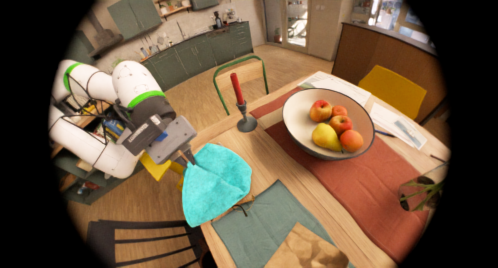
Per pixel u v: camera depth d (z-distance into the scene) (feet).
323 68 6.854
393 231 0.509
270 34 11.887
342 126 0.962
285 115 1.224
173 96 7.743
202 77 8.792
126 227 0.776
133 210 3.053
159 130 0.528
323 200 0.833
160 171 1.803
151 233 2.569
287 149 1.190
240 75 2.499
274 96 1.779
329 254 0.568
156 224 1.110
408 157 0.807
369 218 0.639
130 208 3.102
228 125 1.551
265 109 1.619
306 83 1.853
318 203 0.829
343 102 1.220
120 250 2.121
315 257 0.576
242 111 1.265
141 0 4.315
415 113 1.317
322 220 0.742
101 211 2.992
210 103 6.184
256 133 1.394
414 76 1.494
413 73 1.495
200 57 8.390
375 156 0.931
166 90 8.627
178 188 3.438
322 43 7.108
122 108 0.566
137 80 0.665
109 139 2.743
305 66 7.290
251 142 1.326
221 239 0.769
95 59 4.631
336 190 0.851
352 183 0.849
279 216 0.826
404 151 0.858
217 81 2.288
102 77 0.834
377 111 1.262
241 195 0.875
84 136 0.825
